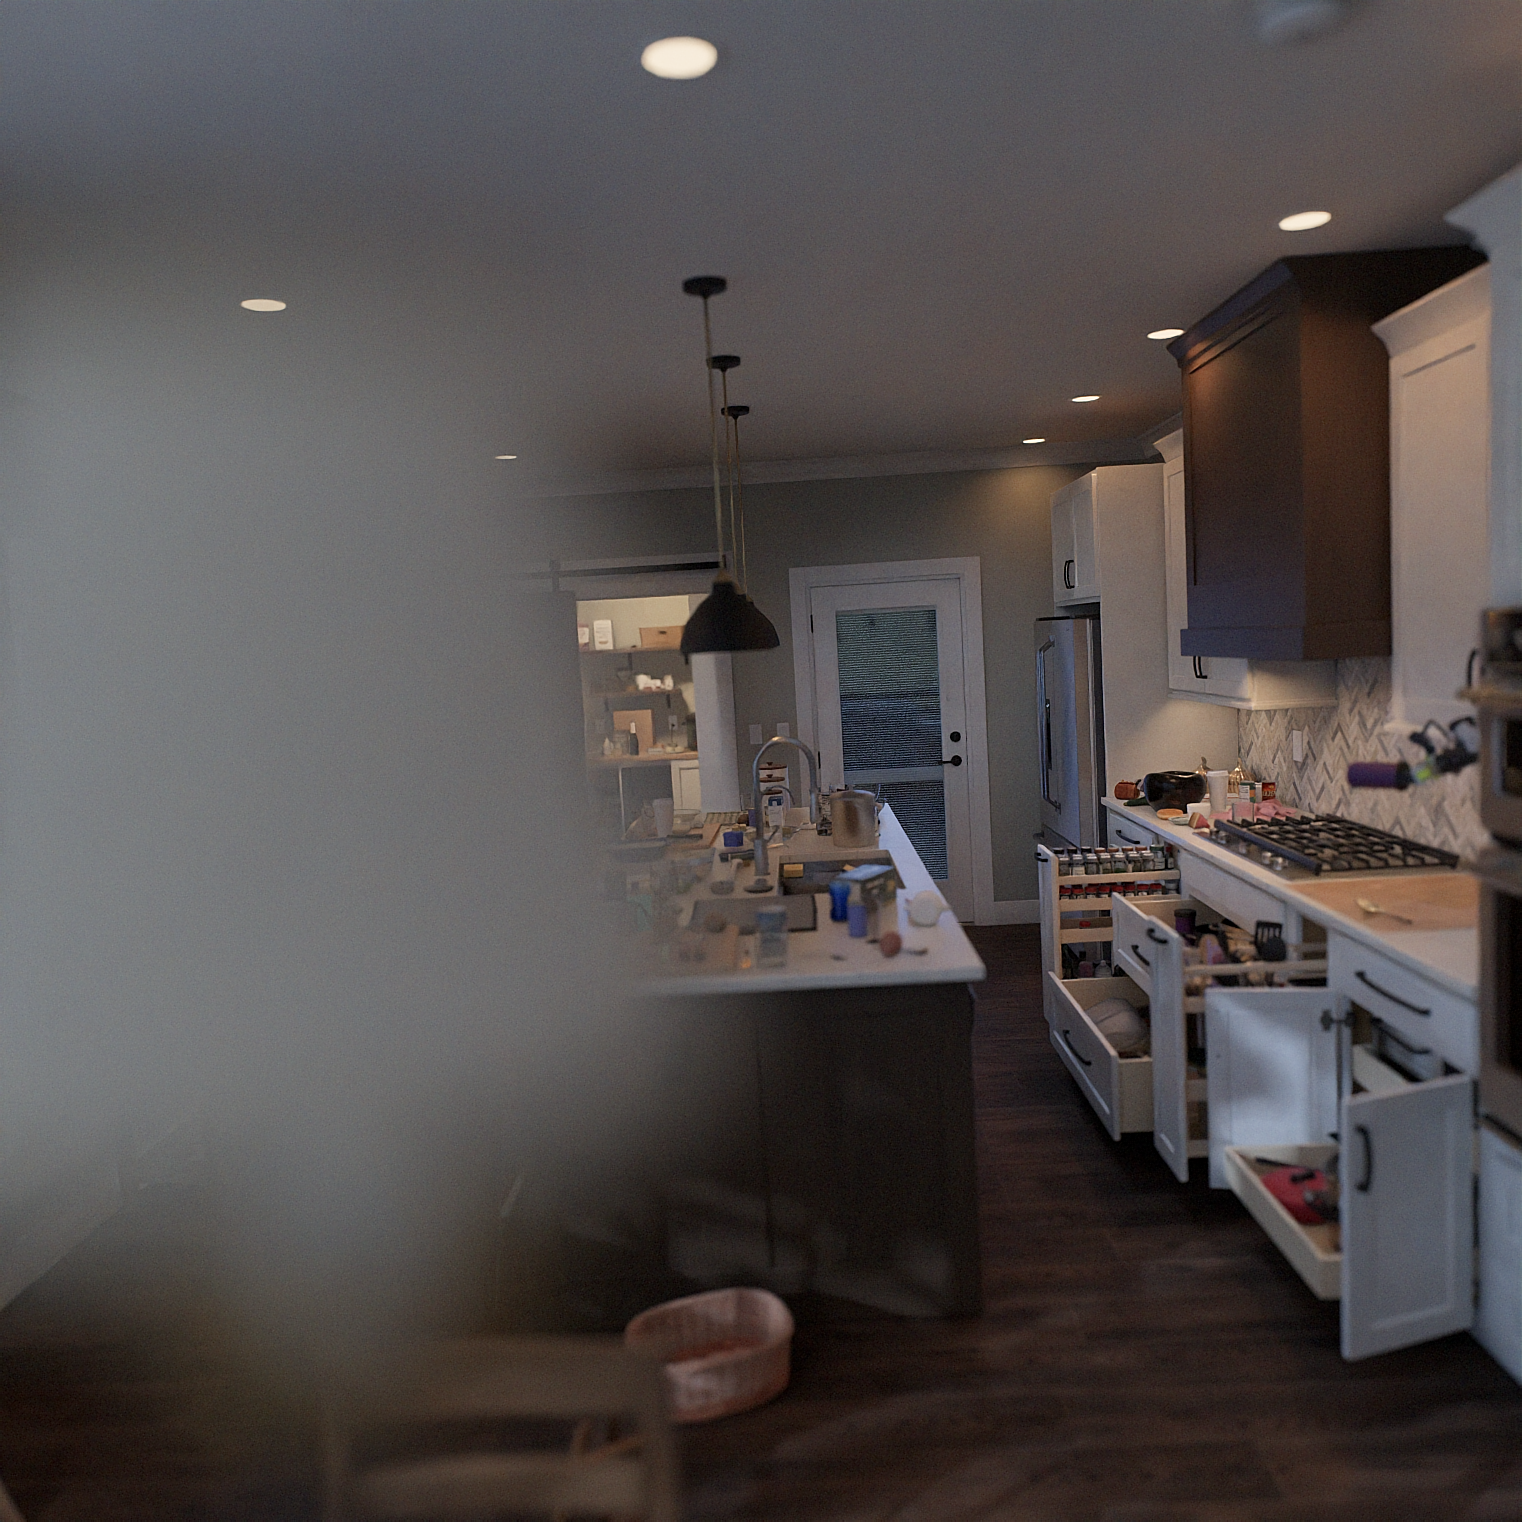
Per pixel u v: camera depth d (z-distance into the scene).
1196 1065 3.487
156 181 2.438
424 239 2.867
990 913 7.045
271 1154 0.146
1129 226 3.078
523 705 0.172
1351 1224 2.564
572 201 2.681
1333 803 4.646
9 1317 3.332
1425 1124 2.613
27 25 1.832
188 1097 0.146
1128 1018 4.603
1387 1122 2.582
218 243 2.812
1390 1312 2.625
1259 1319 2.973
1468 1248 2.663
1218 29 2.067
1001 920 7.051
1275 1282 3.132
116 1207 0.143
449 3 1.841
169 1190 0.143
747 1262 3.072
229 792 0.150
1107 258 3.340
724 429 5.665
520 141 2.351
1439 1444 2.495
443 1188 3.981
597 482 6.846
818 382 4.743
